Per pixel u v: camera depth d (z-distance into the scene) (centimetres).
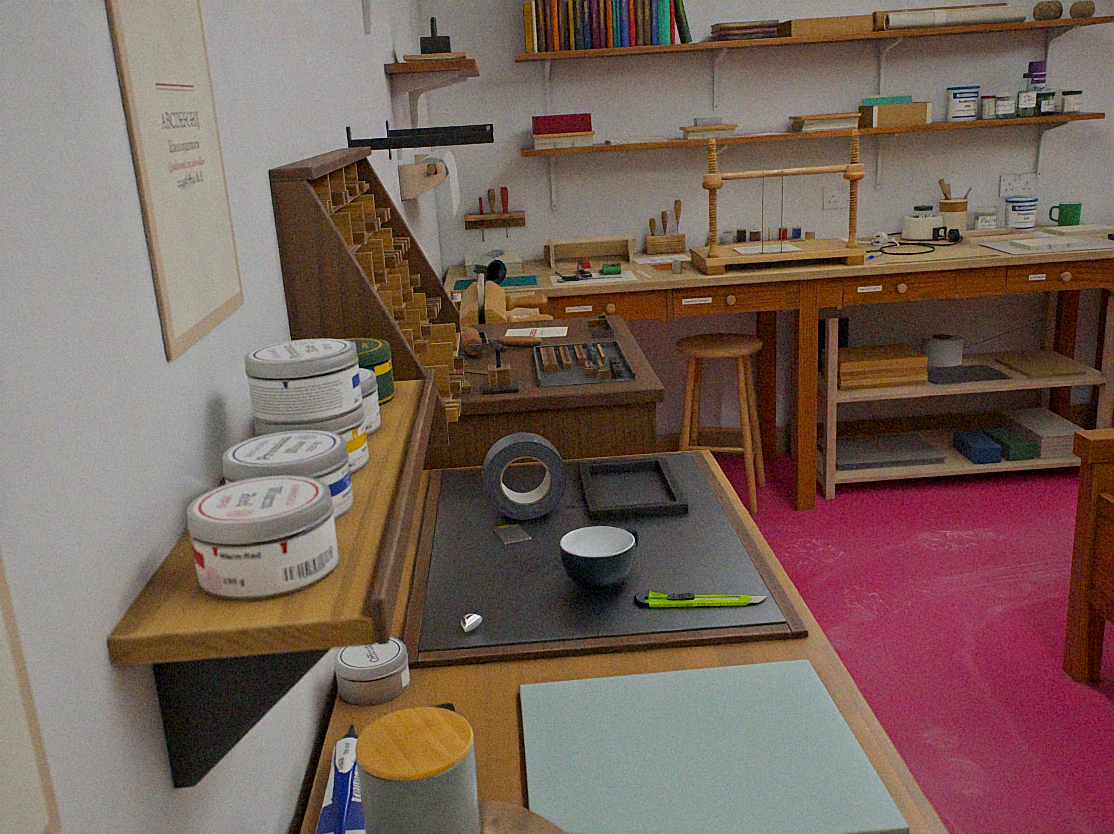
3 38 56.1
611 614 136.3
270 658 71.1
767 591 139.9
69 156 63.5
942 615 310.0
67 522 59.5
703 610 135.8
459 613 139.0
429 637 133.2
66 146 63.2
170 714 71.9
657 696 117.9
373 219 152.8
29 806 51.8
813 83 413.3
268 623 64.1
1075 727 254.0
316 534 68.3
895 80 414.7
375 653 123.7
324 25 166.3
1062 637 294.3
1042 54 415.0
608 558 139.4
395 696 122.4
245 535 65.8
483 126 251.1
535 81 407.5
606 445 204.4
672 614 135.3
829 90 414.4
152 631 64.0
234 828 87.3
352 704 121.9
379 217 163.2
